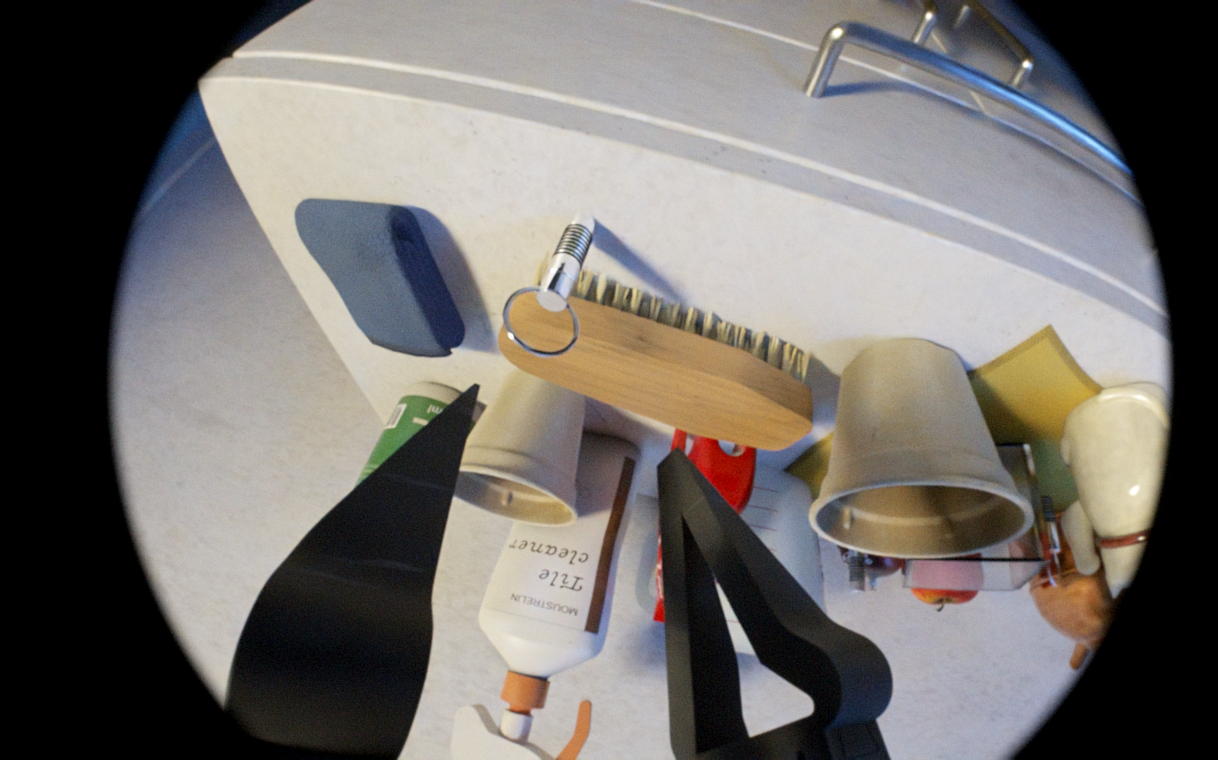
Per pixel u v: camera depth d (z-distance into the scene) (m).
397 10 0.215
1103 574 0.281
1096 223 0.220
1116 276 0.194
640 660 0.418
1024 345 0.205
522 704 0.280
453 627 0.407
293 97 0.174
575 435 0.307
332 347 0.538
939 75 0.200
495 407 0.296
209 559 0.392
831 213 0.177
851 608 0.472
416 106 0.171
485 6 0.228
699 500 0.121
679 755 0.103
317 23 0.200
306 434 0.477
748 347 0.245
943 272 0.187
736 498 0.246
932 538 0.224
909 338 0.223
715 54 0.233
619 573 0.458
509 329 0.164
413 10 0.216
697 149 0.177
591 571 0.319
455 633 0.405
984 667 0.453
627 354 0.206
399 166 0.197
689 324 0.229
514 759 0.263
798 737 0.082
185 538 0.395
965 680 0.444
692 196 0.184
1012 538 0.187
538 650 0.290
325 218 0.203
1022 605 0.497
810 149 0.193
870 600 0.479
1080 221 0.215
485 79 0.184
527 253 0.228
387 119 0.178
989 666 0.454
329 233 0.204
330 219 0.202
